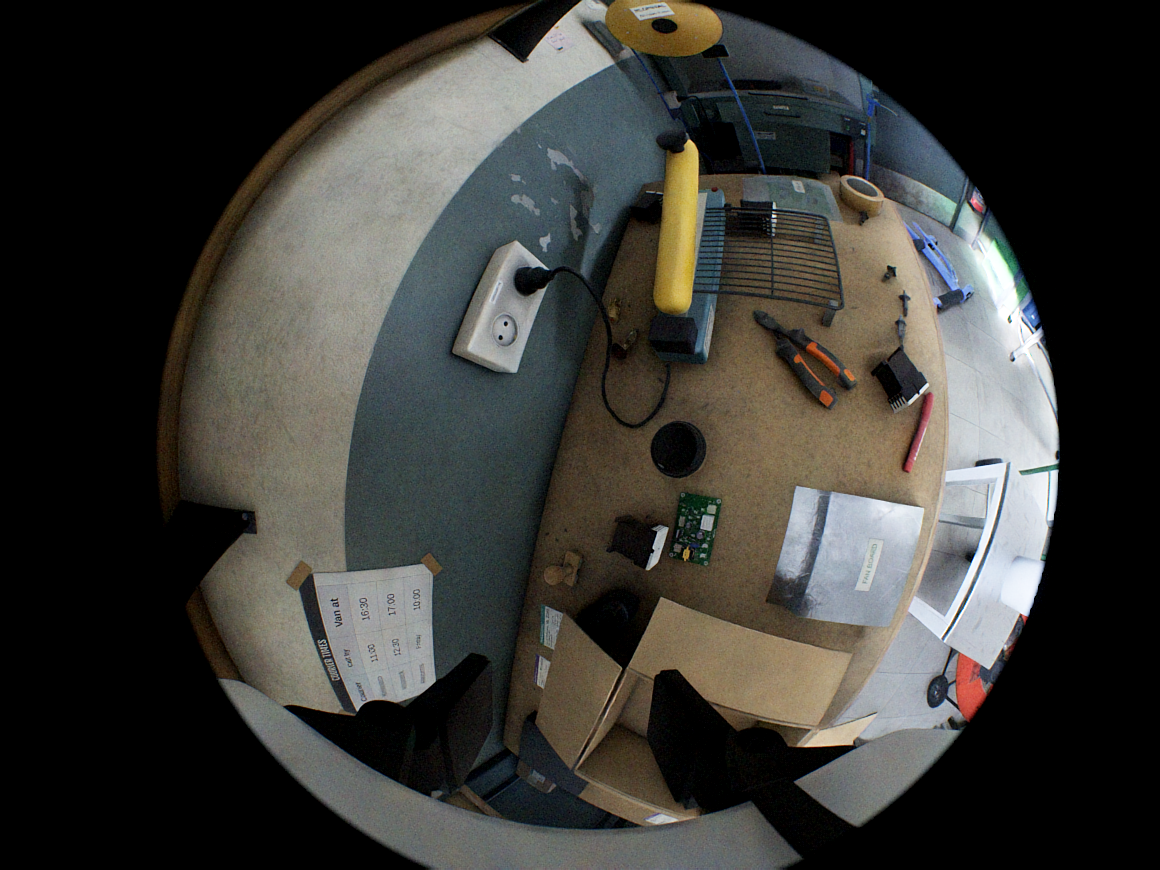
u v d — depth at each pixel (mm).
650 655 235
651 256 460
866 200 196
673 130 199
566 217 360
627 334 463
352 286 155
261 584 91
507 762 549
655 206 434
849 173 585
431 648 309
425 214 184
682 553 353
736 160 582
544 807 447
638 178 487
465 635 376
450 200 199
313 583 156
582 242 413
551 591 473
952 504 513
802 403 314
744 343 362
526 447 437
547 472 498
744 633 213
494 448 379
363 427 210
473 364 315
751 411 349
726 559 340
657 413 418
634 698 358
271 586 104
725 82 352
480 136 171
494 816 218
